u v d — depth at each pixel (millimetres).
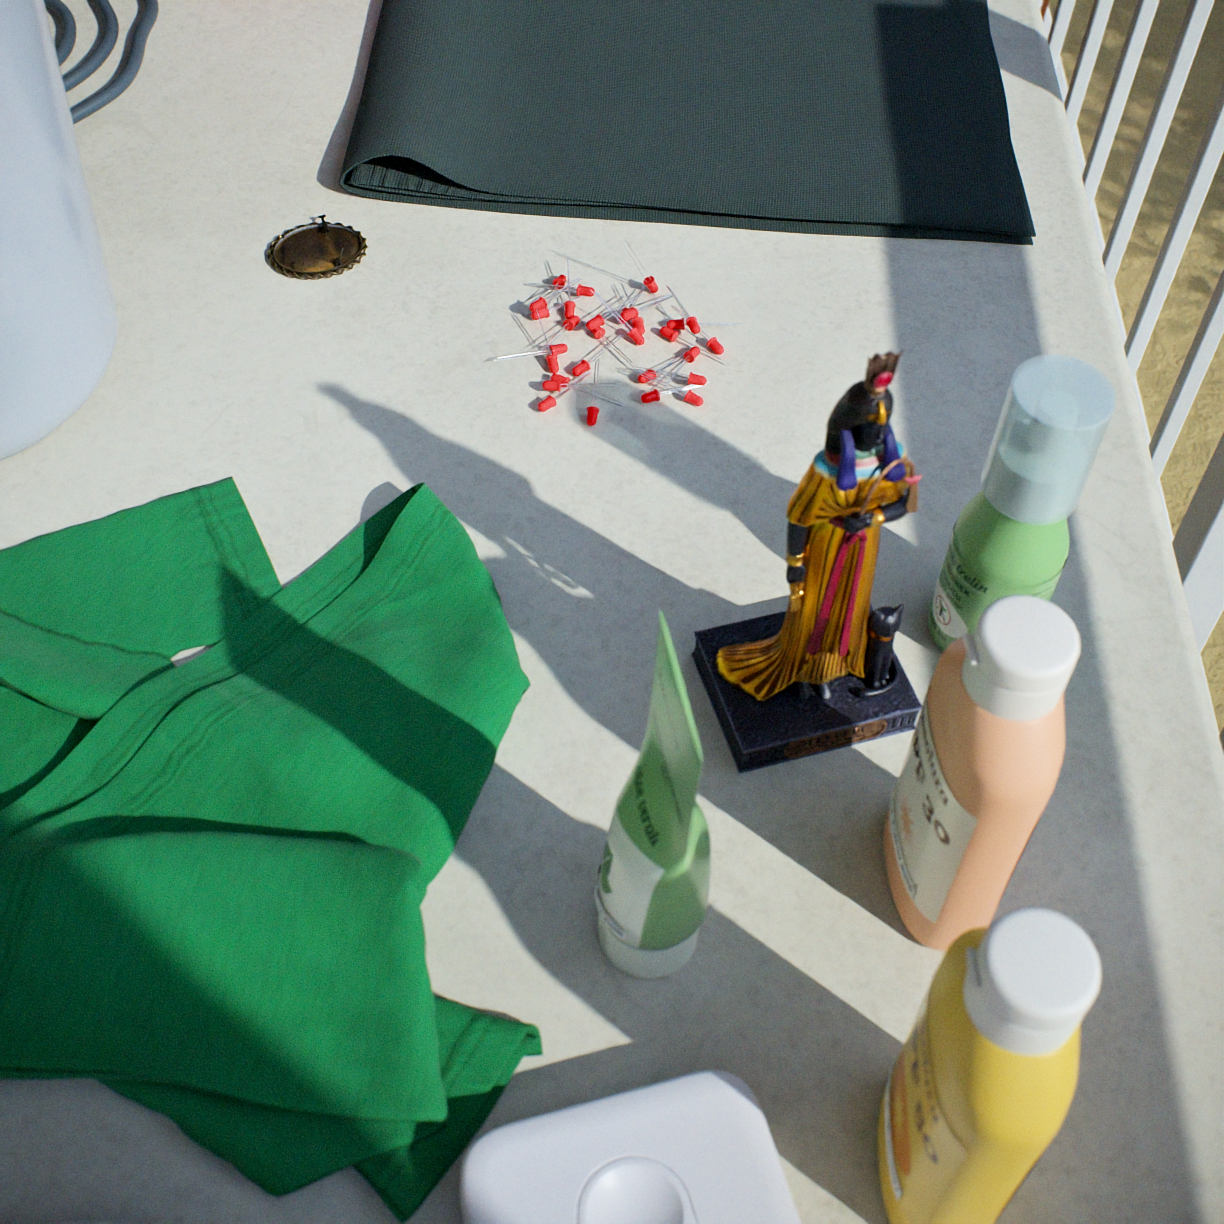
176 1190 547
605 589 721
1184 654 715
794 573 606
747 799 656
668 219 885
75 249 708
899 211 889
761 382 810
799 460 778
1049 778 533
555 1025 591
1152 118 1316
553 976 604
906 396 809
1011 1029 446
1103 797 666
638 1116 548
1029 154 943
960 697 536
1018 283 869
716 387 806
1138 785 670
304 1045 571
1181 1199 562
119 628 691
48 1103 564
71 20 966
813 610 625
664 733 523
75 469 750
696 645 693
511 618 709
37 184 665
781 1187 536
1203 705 700
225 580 711
